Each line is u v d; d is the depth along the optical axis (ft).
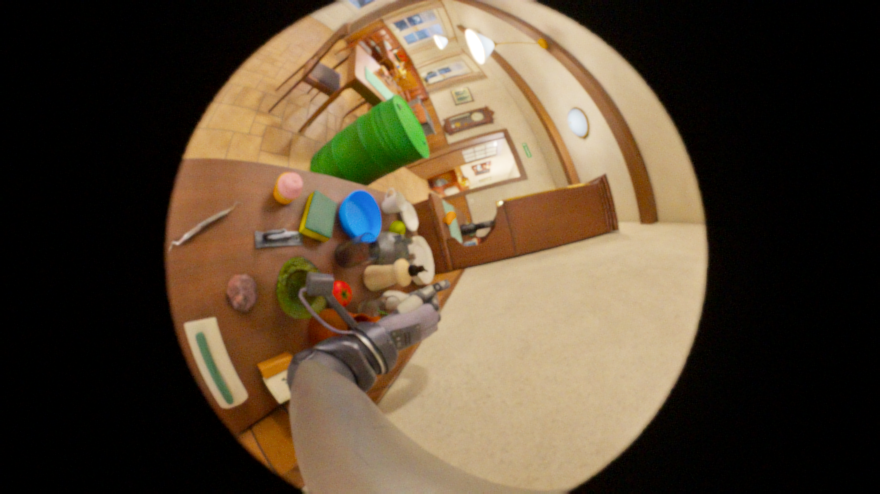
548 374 0.491
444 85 7.453
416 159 3.602
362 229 1.507
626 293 0.634
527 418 0.331
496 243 3.141
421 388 0.648
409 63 7.747
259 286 0.552
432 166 10.669
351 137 2.851
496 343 0.869
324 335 0.715
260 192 0.588
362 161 3.224
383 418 0.175
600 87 1.083
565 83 2.244
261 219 0.607
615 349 0.369
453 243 3.400
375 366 0.433
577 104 2.476
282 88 1.650
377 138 2.823
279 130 2.169
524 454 0.189
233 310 0.359
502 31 2.137
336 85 2.343
